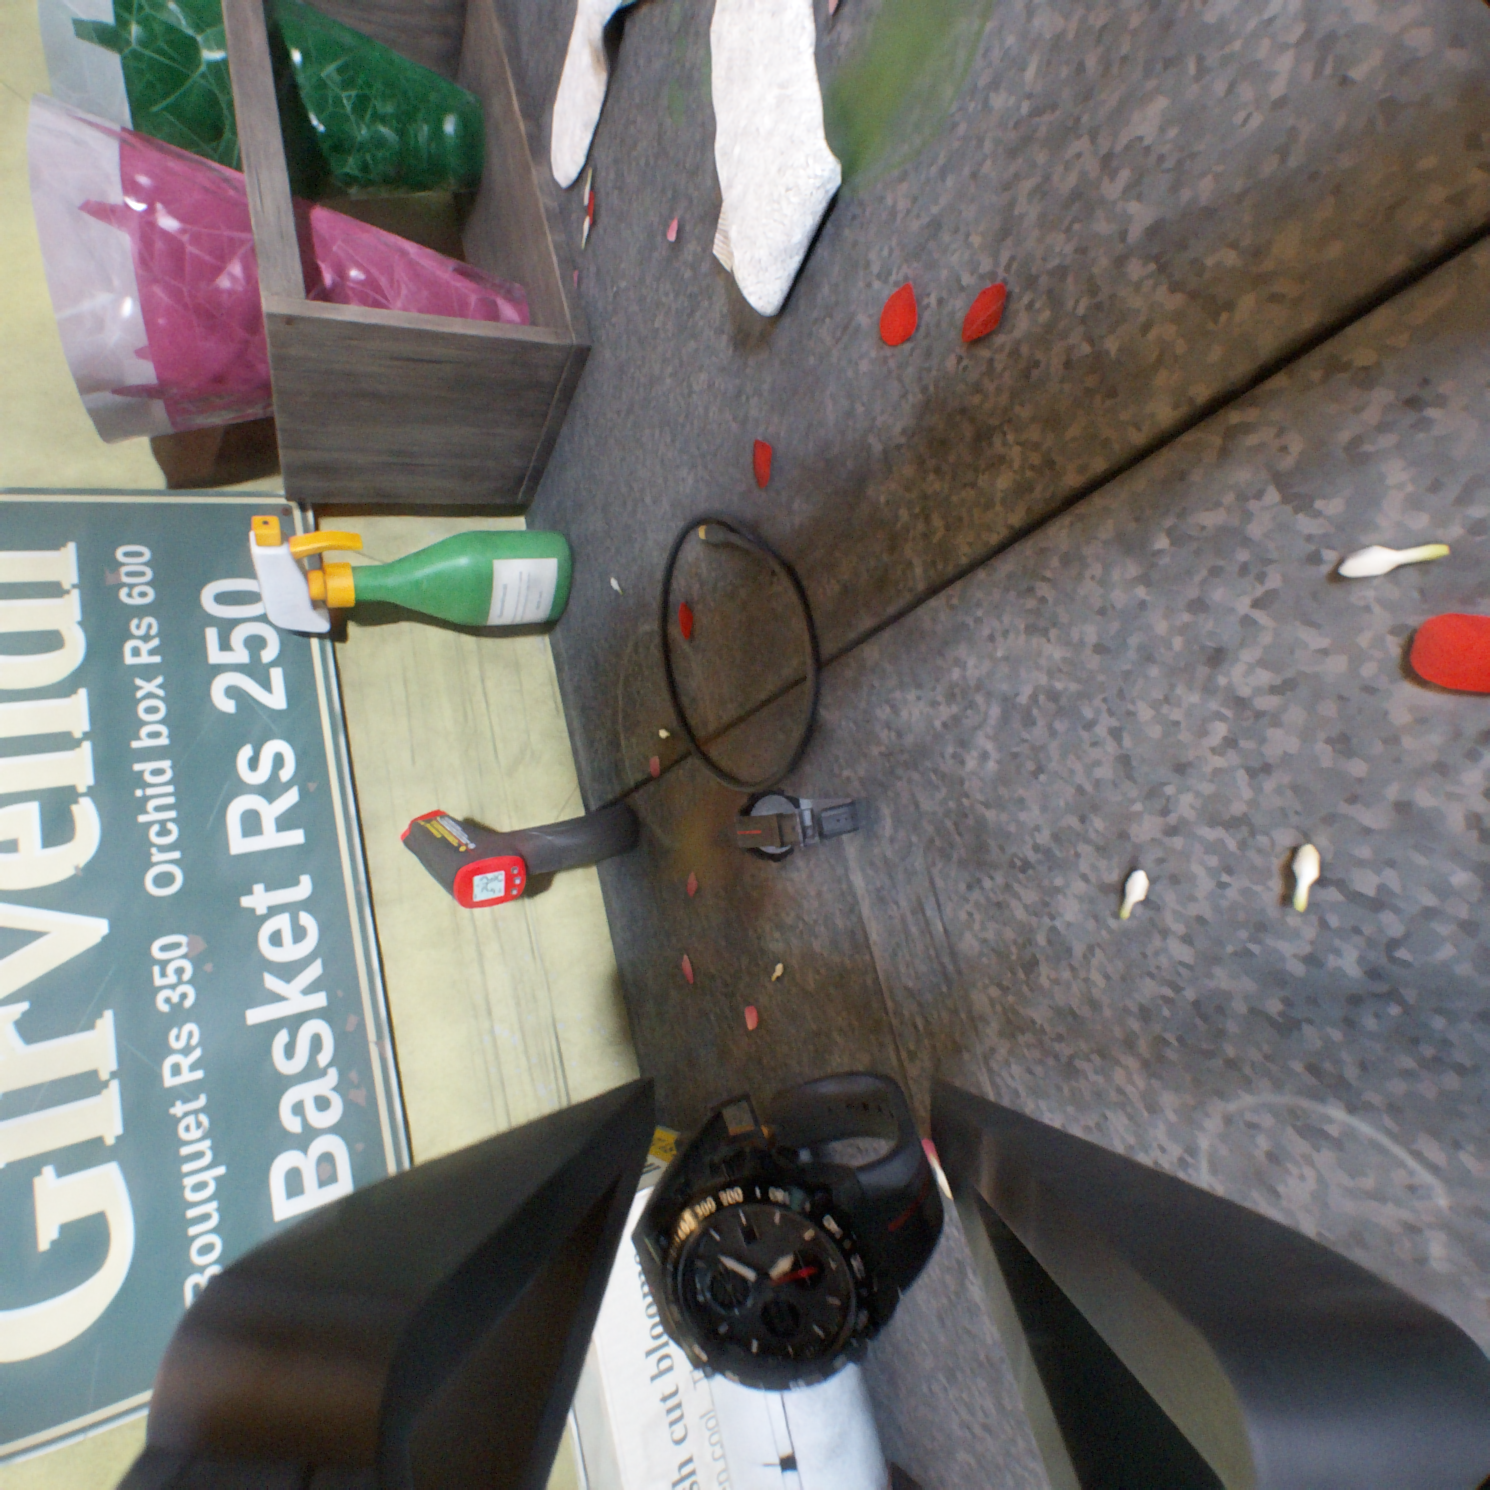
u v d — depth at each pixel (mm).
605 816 555
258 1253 69
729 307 373
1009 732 256
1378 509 162
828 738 346
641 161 434
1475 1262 162
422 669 657
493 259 667
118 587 566
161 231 446
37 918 494
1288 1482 51
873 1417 363
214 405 518
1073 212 213
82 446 594
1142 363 202
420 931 600
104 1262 463
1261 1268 65
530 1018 615
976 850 276
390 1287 64
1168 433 201
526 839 522
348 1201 80
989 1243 102
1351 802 173
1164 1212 77
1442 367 150
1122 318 205
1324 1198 187
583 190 512
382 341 480
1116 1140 238
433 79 616
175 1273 475
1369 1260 180
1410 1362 54
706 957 489
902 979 321
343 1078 540
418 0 633
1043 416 230
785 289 318
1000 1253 101
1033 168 222
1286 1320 58
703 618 437
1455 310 147
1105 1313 72
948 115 246
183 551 591
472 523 713
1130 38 193
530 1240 83
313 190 617
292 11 550
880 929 330
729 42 331
